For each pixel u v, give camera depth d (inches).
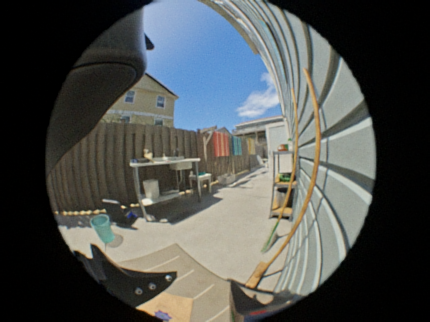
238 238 36.21
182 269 8.26
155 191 60.61
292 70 14.11
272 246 25.91
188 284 5.66
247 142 220.26
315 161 8.62
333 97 3.35
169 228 44.80
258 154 314.89
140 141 72.11
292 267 7.90
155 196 60.32
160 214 58.93
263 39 20.05
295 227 9.81
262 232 36.59
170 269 7.87
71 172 21.47
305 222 14.89
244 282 13.31
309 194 9.03
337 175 5.28
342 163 4.07
